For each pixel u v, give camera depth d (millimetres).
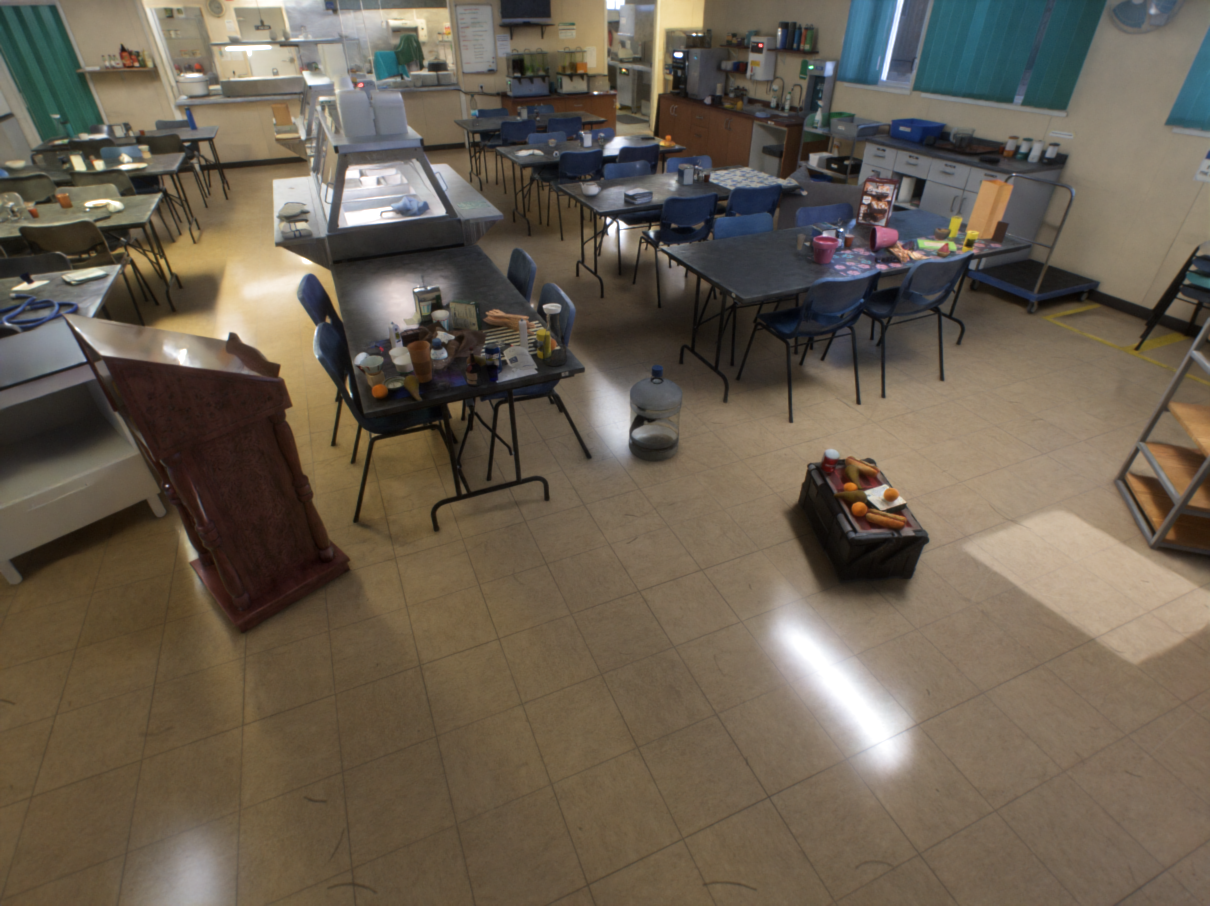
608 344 4492
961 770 1996
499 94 10344
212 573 2619
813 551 2792
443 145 10445
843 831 1854
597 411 3763
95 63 8309
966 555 2761
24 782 2000
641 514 3006
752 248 3893
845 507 2752
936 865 1779
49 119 8442
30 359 2558
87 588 2664
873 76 6305
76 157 5933
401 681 2282
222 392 2052
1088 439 3467
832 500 2701
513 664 2335
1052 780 1967
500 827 1874
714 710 2174
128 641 2439
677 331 4654
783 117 7220
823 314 3393
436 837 1854
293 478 2416
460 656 2366
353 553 2815
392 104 3653
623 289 5341
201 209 7596
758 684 2255
